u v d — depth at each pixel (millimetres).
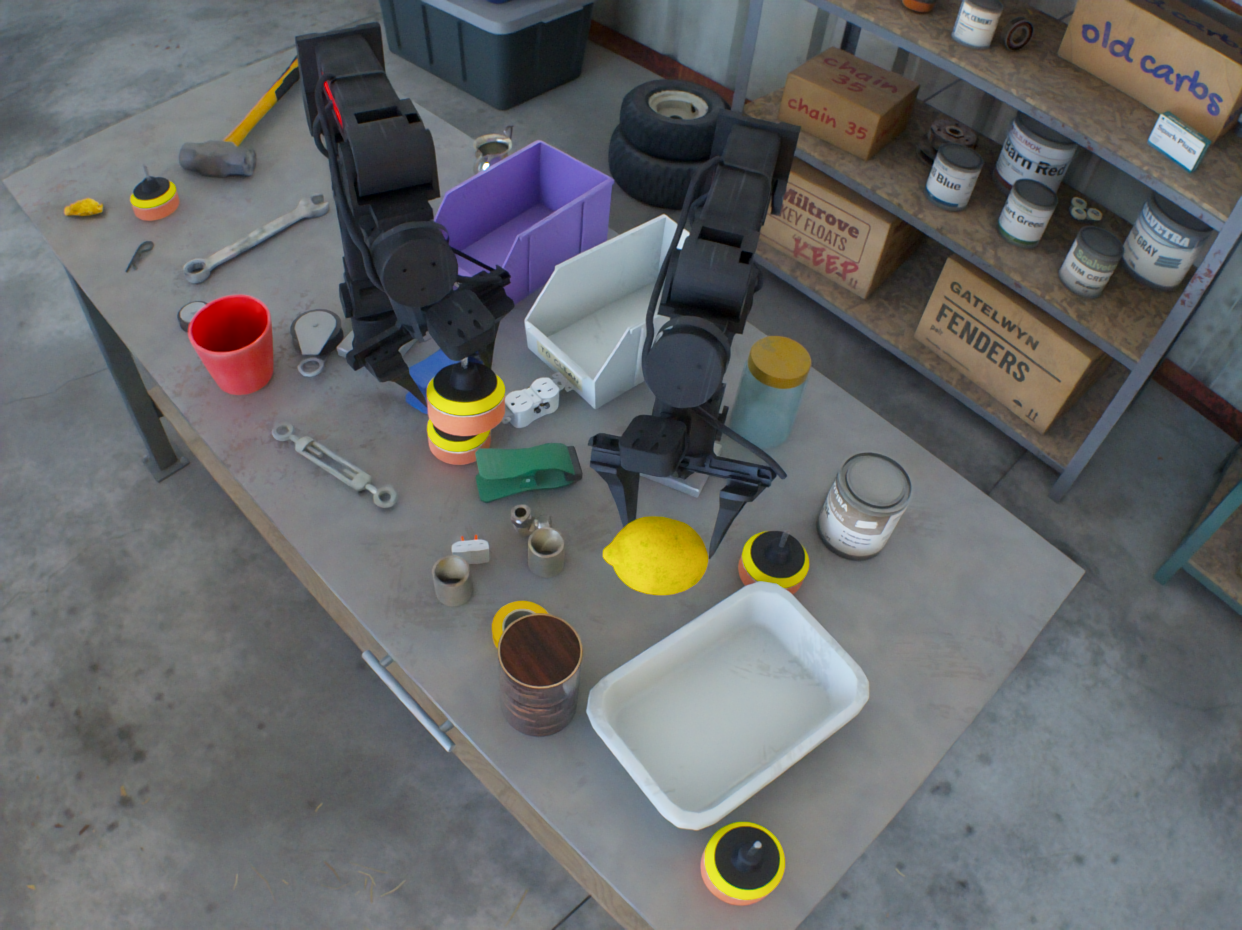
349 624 1678
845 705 930
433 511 1093
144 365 1207
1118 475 2292
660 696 967
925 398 2407
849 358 2477
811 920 1603
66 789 1645
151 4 3626
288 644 1878
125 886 1547
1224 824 1719
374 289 1114
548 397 1168
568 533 1086
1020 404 2199
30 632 1840
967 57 1783
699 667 990
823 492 1143
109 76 3230
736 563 1074
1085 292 1936
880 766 932
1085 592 2066
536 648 861
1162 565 2070
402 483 1114
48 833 1587
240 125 1516
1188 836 1704
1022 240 2020
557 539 1038
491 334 785
